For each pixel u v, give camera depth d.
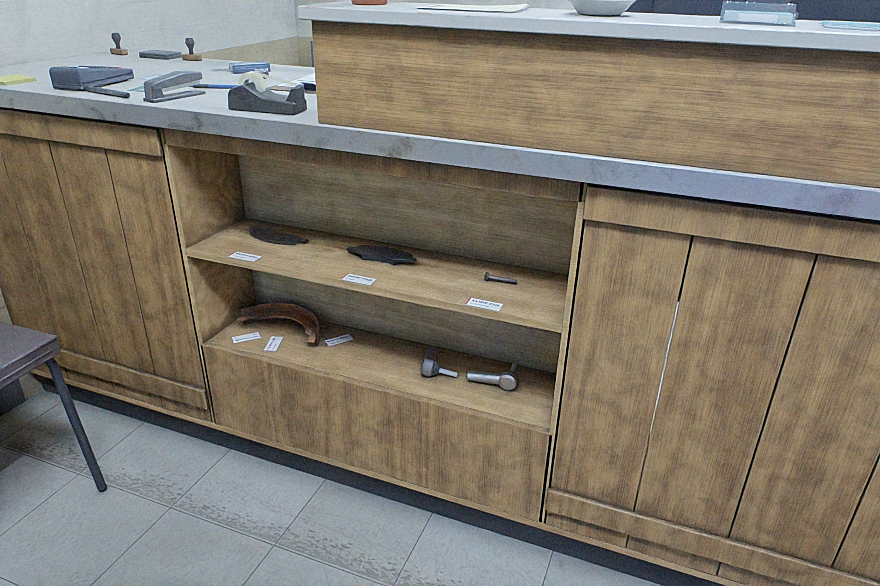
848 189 0.922
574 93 1.017
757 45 0.883
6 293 1.842
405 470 1.546
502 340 1.556
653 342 1.167
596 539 1.418
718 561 1.320
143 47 2.159
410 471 1.541
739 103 0.938
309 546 1.520
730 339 1.112
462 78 1.073
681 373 1.173
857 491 1.144
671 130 0.987
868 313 1.012
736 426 1.177
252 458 1.783
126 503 1.630
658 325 1.150
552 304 1.293
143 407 1.882
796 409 1.122
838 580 1.222
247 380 1.619
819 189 0.936
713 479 1.243
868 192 0.914
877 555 1.183
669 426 1.229
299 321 1.685
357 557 1.496
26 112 1.492
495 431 1.392
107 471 1.728
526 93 1.044
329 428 1.582
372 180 1.500
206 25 2.407
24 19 1.771
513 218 1.410
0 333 1.461
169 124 1.326
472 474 1.471
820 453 1.140
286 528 1.568
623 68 0.975
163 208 1.474
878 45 0.832
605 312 1.177
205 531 1.555
